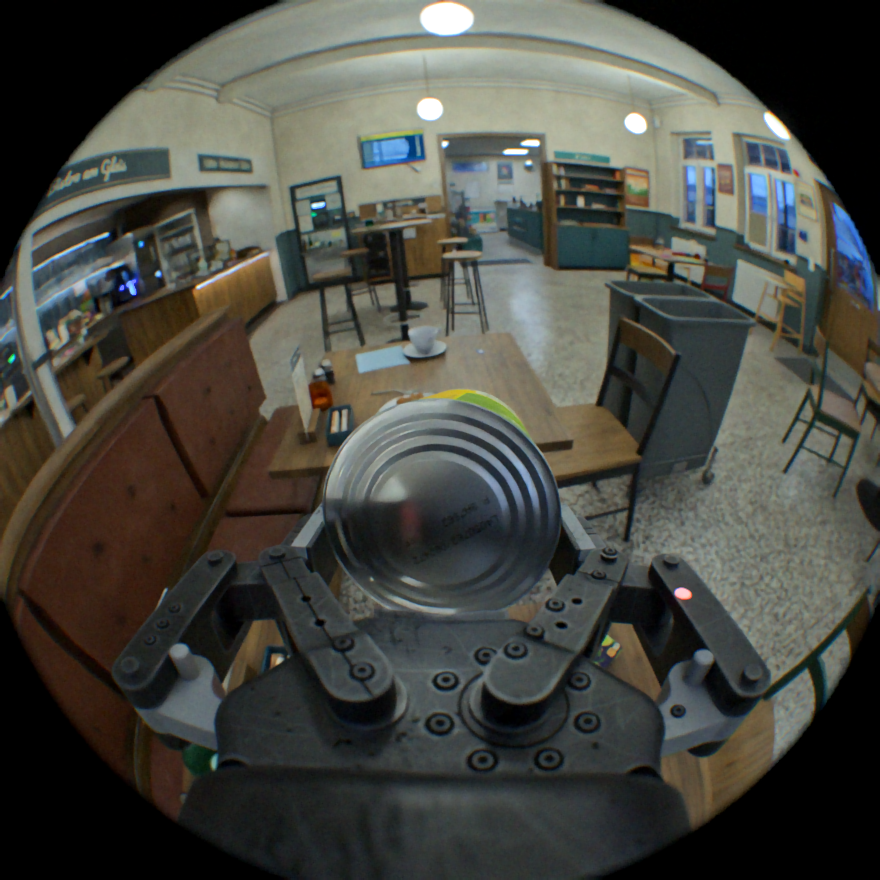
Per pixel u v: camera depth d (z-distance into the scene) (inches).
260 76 97.48
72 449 22.88
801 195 79.41
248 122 137.89
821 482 57.80
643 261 219.49
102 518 24.47
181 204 176.00
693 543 54.62
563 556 4.70
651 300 52.49
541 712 1.98
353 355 53.09
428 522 4.68
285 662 2.55
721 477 65.85
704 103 110.15
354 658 2.27
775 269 121.32
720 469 67.76
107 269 165.54
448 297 122.90
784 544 48.98
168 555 33.70
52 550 17.26
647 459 59.87
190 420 41.49
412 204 210.15
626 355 60.80
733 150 112.72
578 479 47.94
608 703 2.10
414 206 211.20
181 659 2.29
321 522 4.93
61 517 19.10
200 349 44.92
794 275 102.04
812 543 46.70
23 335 40.74
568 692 2.26
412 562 4.80
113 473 26.98
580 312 152.04
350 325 160.63
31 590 13.09
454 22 41.08
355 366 49.81
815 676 13.22
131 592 26.22
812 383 58.77
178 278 134.54
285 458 34.47
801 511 53.51
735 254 148.71
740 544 51.98
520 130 183.17
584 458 48.08
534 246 287.12
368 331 150.89
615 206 208.24
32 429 63.54
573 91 162.49
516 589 4.68
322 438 36.61
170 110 71.53
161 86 53.10
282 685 2.28
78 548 20.62
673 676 2.44
